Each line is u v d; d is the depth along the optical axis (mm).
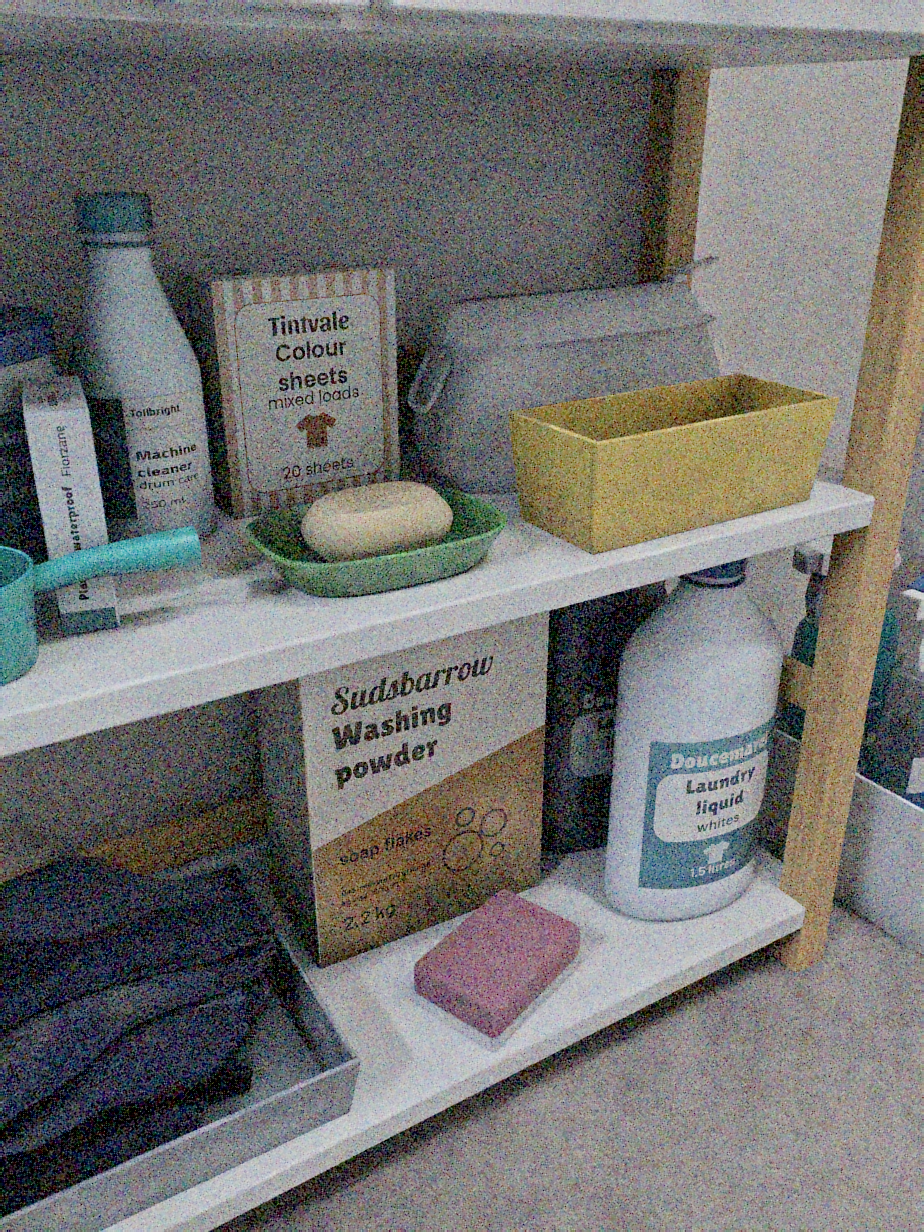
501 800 720
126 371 502
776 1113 669
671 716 665
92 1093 528
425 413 636
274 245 627
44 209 558
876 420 611
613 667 744
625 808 706
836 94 810
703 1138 653
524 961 656
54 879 559
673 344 649
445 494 565
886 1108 673
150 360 505
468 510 552
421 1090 611
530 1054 644
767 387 627
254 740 745
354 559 498
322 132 619
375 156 640
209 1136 542
